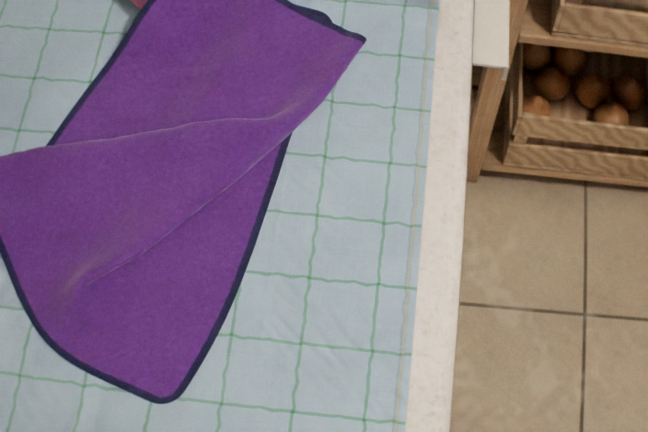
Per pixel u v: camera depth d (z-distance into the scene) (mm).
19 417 722
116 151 807
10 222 786
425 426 720
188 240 786
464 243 1703
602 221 1718
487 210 1730
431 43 867
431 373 738
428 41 868
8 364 742
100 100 844
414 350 746
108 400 730
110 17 885
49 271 775
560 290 1663
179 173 800
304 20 875
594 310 1645
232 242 784
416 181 808
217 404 728
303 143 824
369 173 811
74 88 852
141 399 730
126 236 780
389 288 767
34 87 853
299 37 866
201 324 755
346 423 721
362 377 736
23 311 761
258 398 730
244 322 756
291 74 850
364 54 862
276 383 735
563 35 1322
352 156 818
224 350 747
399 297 764
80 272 761
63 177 803
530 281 1671
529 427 1559
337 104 840
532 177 1758
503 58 876
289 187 806
